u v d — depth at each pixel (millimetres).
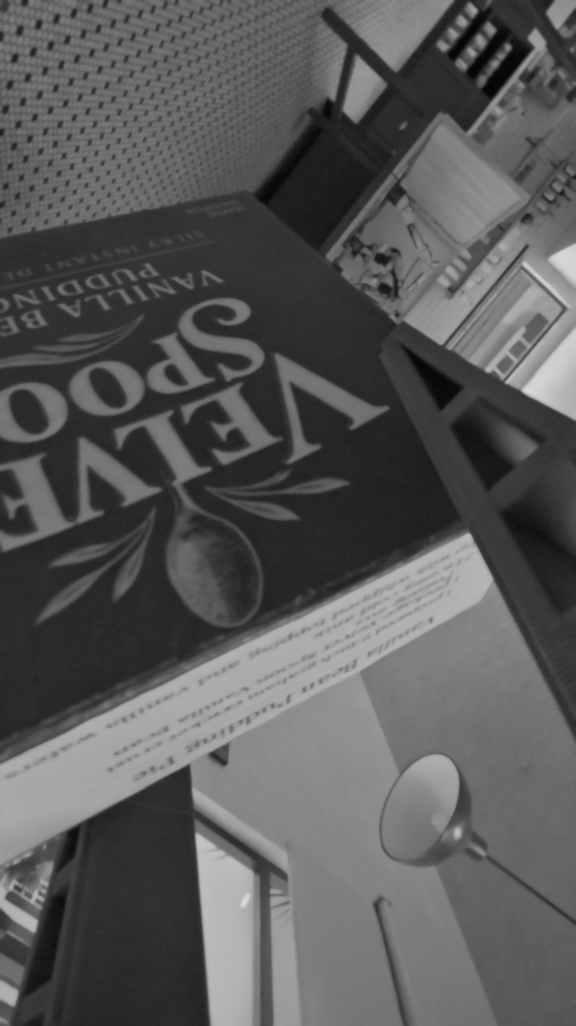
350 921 2100
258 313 92
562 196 6400
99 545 63
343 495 71
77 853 77
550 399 5773
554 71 5996
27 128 1613
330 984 1771
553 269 6523
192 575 63
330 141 4091
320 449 75
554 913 2341
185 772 92
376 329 93
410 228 3180
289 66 3011
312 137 4484
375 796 3219
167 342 85
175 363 82
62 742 55
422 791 1776
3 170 1649
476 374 54
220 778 2312
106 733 60
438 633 4545
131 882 76
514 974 2311
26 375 79
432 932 2463
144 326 87
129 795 78
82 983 66
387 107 5537
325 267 104
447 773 1729
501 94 5548
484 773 3161
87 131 1869
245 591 62
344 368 85
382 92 5585
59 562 62
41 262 98
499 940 2457
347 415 79
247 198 119
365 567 66
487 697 3558
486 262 6315
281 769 2724
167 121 2286
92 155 1992
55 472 69
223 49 2271
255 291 96
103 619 59
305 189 4134
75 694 54
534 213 6414
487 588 97
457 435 53
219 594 62
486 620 4120
